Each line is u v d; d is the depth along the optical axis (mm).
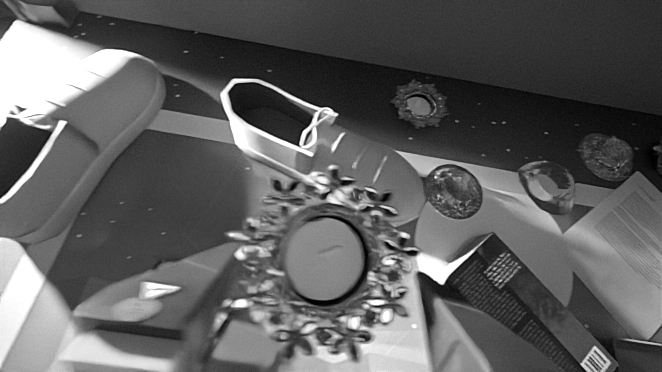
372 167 322
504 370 81
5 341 293
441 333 108
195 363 88
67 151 308
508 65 429
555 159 429
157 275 91
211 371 299
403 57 444
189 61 435
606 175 426
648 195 420
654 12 333
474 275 320
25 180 278
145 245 337
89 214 344
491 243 335
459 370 92
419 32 400
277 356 309
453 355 98
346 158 318
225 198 365
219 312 107
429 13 373
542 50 398
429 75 466
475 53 418
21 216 286
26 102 388
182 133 392
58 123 302
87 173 337
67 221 332
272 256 120
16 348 292
